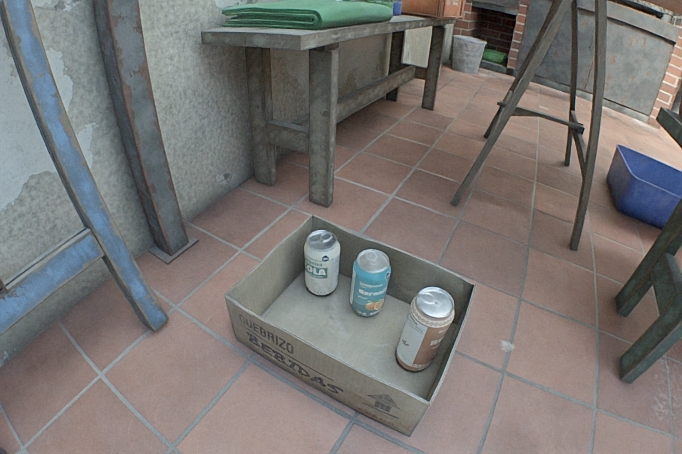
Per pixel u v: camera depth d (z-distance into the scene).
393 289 0.663
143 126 0.563
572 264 0.759
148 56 0.583
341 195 0.959
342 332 0.607
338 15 0.603
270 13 0.610
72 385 0.478
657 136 1.782
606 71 2.011
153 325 0.570
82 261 0.449
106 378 0.500
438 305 0.465
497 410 0.486
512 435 0.449
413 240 0.818
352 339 0.596
